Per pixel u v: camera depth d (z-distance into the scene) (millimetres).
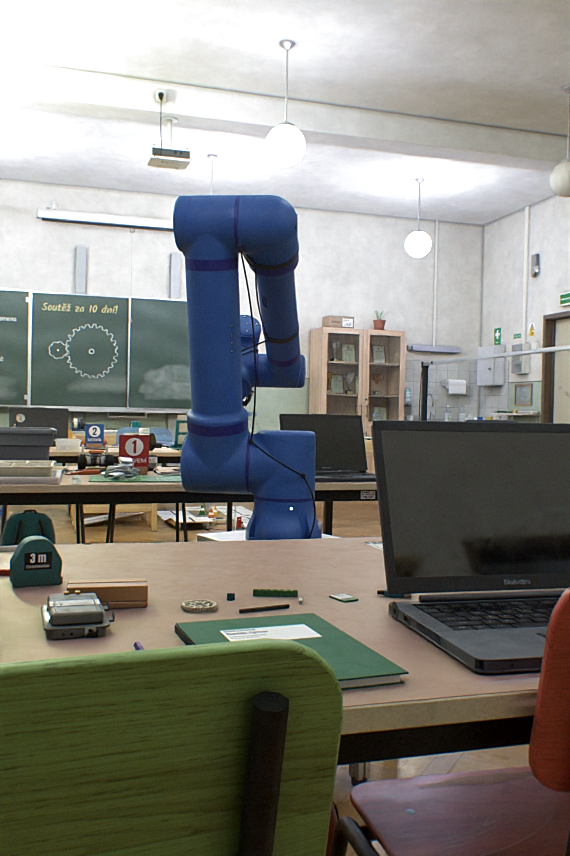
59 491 2375
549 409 8710
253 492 2081
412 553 938
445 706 649
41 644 773
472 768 2173
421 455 983
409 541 943
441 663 739
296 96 6019
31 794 383
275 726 402
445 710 649
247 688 415
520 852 923
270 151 5106
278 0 4621
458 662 743
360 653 733
